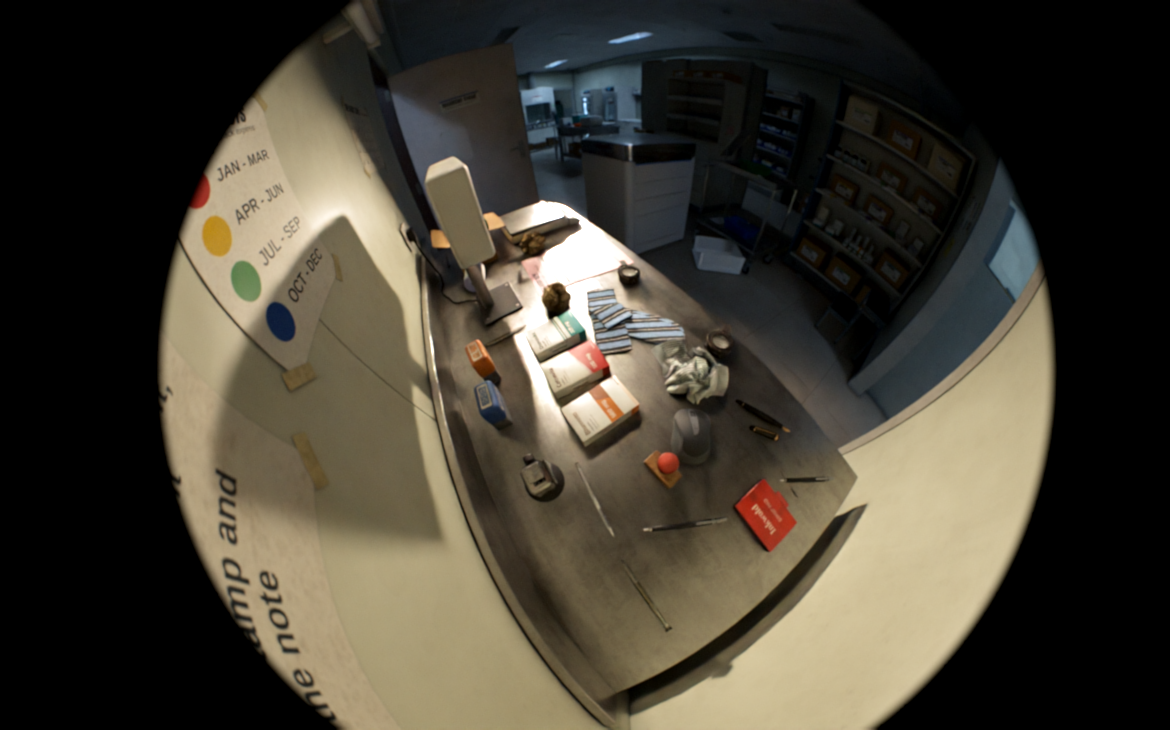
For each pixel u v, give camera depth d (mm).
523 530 363
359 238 289
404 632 85
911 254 954
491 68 912
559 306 606
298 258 128
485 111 1189
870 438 539
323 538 79
